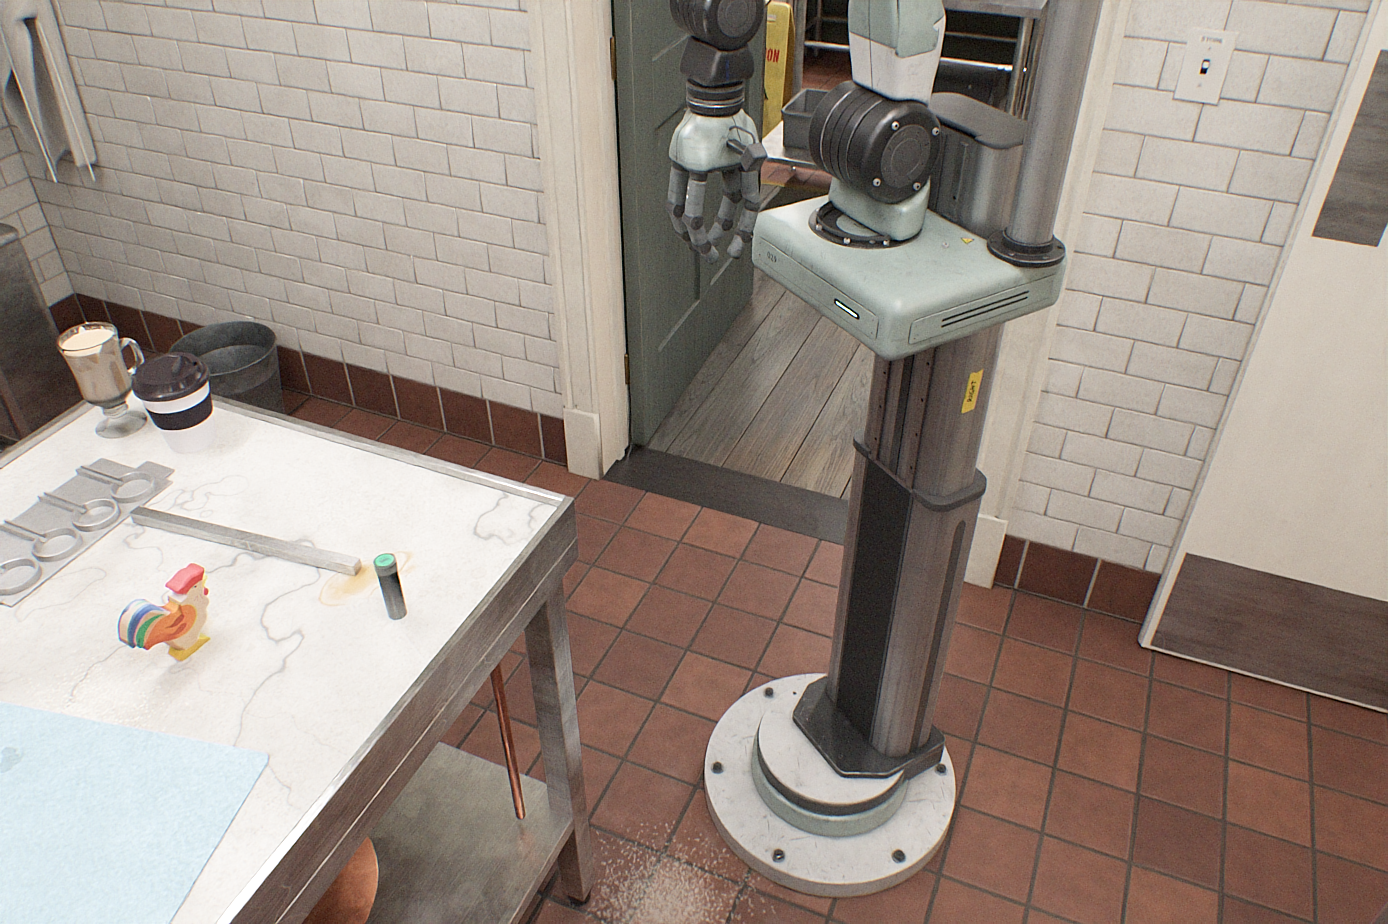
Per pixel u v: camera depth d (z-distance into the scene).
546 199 2.332
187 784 0.982
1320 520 1.954
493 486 1.341
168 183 2.831
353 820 1.007
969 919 1.804
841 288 1.191
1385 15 1.471
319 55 2.381
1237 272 1.842
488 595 1.171
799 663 2.272
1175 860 1.890
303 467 1.377
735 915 1.813
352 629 1.146
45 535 1.256
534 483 2.770
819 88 5.338
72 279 3.262
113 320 3.297
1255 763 2.057
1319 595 2.044
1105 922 1.797
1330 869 1.870
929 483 1.520
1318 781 2.021
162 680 1.087
